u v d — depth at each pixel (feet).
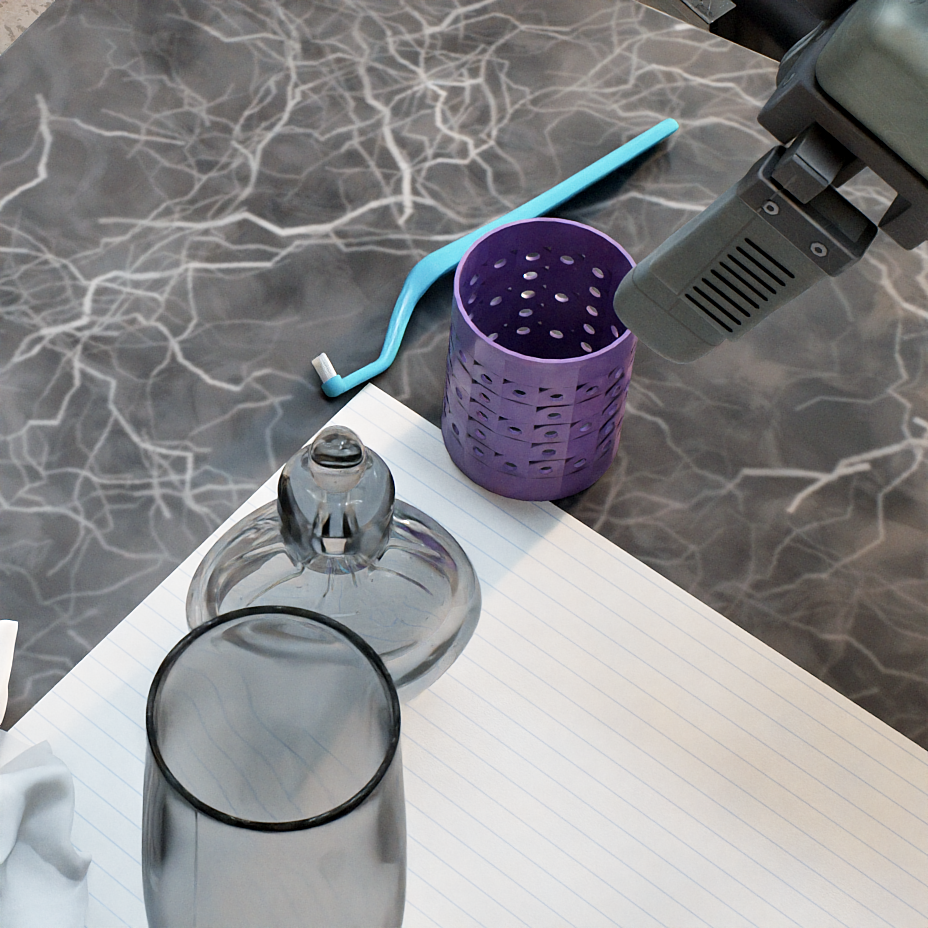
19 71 3.064
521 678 2.508
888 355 2.721
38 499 2.678
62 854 2.381
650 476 2.645
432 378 2.741
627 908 2.352
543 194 2.826
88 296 2.842
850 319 2.754
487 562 2.593
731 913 2.342
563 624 2.542
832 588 2.549
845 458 2.643
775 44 3.524
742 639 2.518
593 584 2.568
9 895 2.375
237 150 2.962
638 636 2.528
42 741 2.476
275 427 2.715
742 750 2.444
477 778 2.444
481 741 2.468
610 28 3.044
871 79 1.862
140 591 2.600
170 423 2.727
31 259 2.881
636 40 3.029
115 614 2.585
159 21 3.100
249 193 2.920
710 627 2.529
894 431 2.660
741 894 2.353
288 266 2.850
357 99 3.000
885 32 1.831
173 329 2.806
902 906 2.336
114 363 2.782
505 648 2.530
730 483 2.634
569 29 3.047
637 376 2.725
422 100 2.992
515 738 2.467
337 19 3.083
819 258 1.971
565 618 2.546
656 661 2.509
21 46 3.089
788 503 2.614
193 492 2.670
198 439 2.712
